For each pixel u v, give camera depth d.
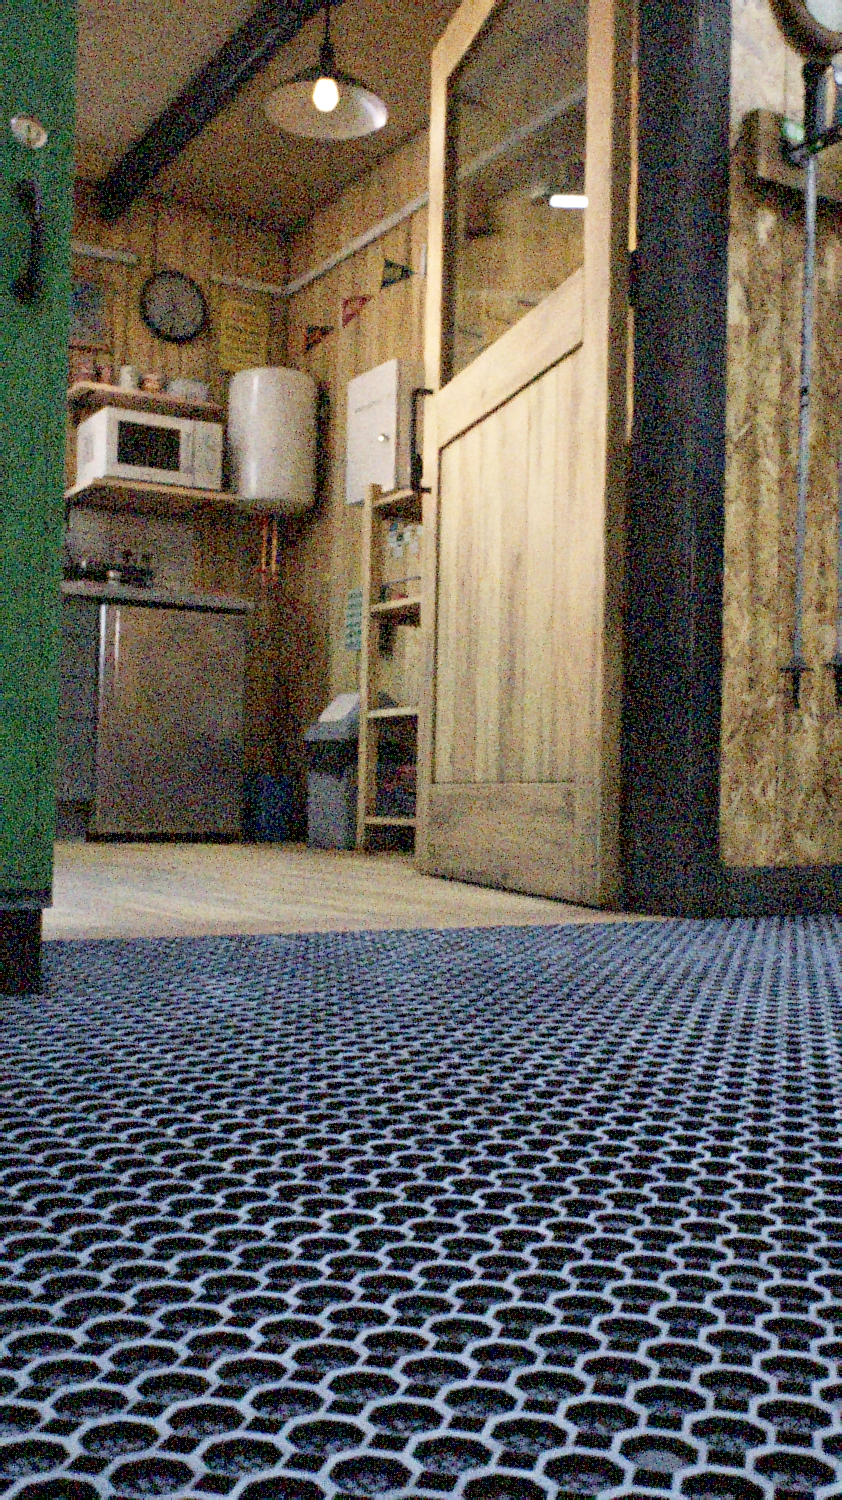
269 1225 0.637
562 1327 0.521
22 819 1.294
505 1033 1.189
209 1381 0.467
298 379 5.653
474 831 3.111
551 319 2.762
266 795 5.560
